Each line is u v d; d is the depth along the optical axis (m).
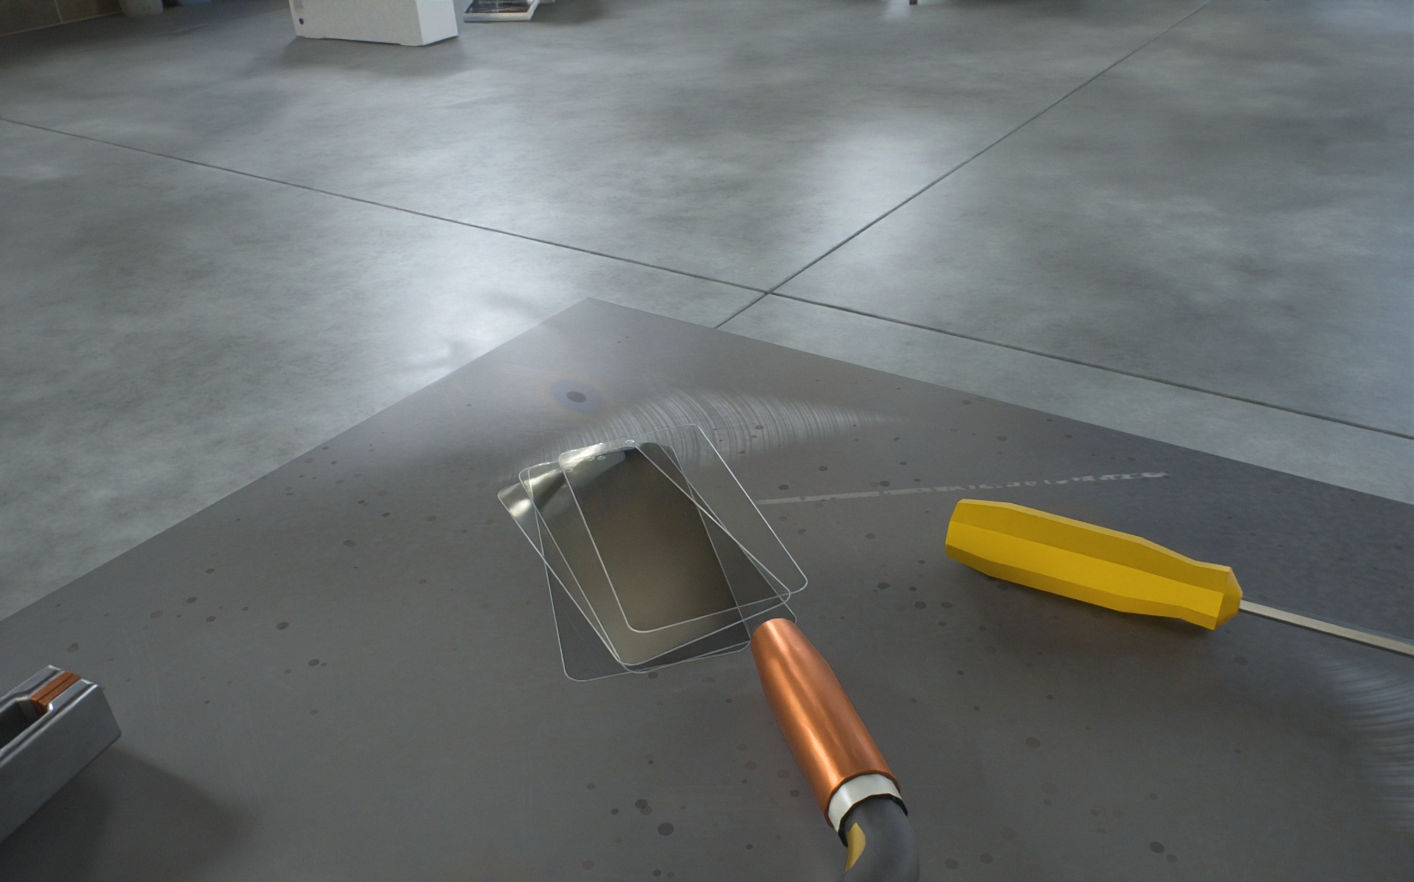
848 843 0.319
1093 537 0.427
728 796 0.362
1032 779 0.363
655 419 0.572
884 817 0.318
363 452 0.556
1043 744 0.375
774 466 0.529
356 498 0.521
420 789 0.370
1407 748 0.367
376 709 0.403
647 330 0.662
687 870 0.339
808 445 0.544
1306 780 0.358
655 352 0.637
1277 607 0.407
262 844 0.354
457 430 0.571
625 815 0.357
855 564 0.463
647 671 0.410
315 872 0.344
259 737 0.393
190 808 0.367
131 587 0.471
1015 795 0.358
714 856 0.343
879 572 0.458
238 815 0.364
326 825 0.359
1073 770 0.365
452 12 5.215
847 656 0.416
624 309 0.689
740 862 0.340
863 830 0.317
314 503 0.519
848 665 0.412
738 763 0.374
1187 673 0.401
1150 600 0.416
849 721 0.351
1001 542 0.436
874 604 0.441
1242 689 0.393
